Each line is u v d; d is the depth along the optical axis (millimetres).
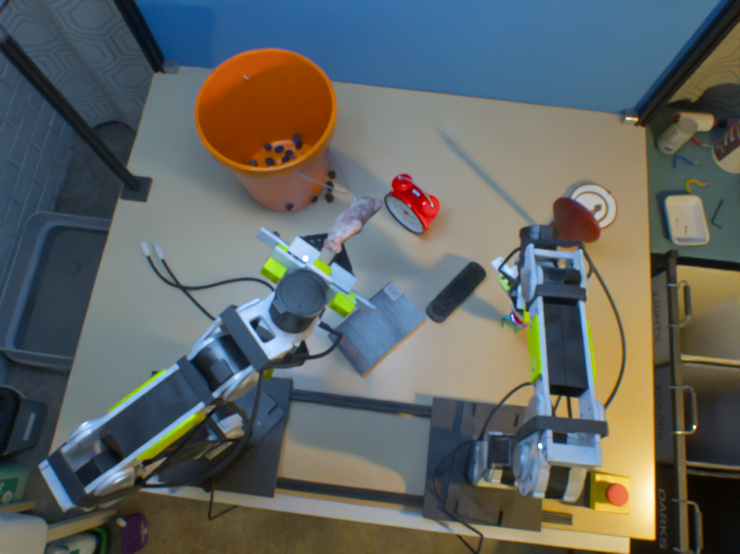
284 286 638
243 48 1248
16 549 1216
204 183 1244
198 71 1332
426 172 1257
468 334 1148
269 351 641
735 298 1597
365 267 1189
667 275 1363
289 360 688
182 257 1192
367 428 1091
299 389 1112
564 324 703
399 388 1114
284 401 1079
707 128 1566
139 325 1147
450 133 1287
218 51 1268
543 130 1292
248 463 1045
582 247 776
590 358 676
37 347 1978
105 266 1185
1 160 1837
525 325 1039
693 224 1505
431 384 1117
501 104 1311
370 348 1117
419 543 1850
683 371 1424
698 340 1779
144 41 1217
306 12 1114
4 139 1840
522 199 1239
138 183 1217
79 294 2037
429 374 1123
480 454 915
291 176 1018
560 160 1269
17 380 1997
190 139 1277
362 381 1118
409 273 1186
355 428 1091
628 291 1178
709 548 1592
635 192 1247
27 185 1989
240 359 656
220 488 1031
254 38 1210
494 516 1011
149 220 1217
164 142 1274
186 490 1056
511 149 1276
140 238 1204
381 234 1211
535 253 784
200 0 1115
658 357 1414
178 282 1168
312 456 1074
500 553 1843
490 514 1012
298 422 1093
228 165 959
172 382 651
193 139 1277
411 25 1114
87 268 2067
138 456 629
